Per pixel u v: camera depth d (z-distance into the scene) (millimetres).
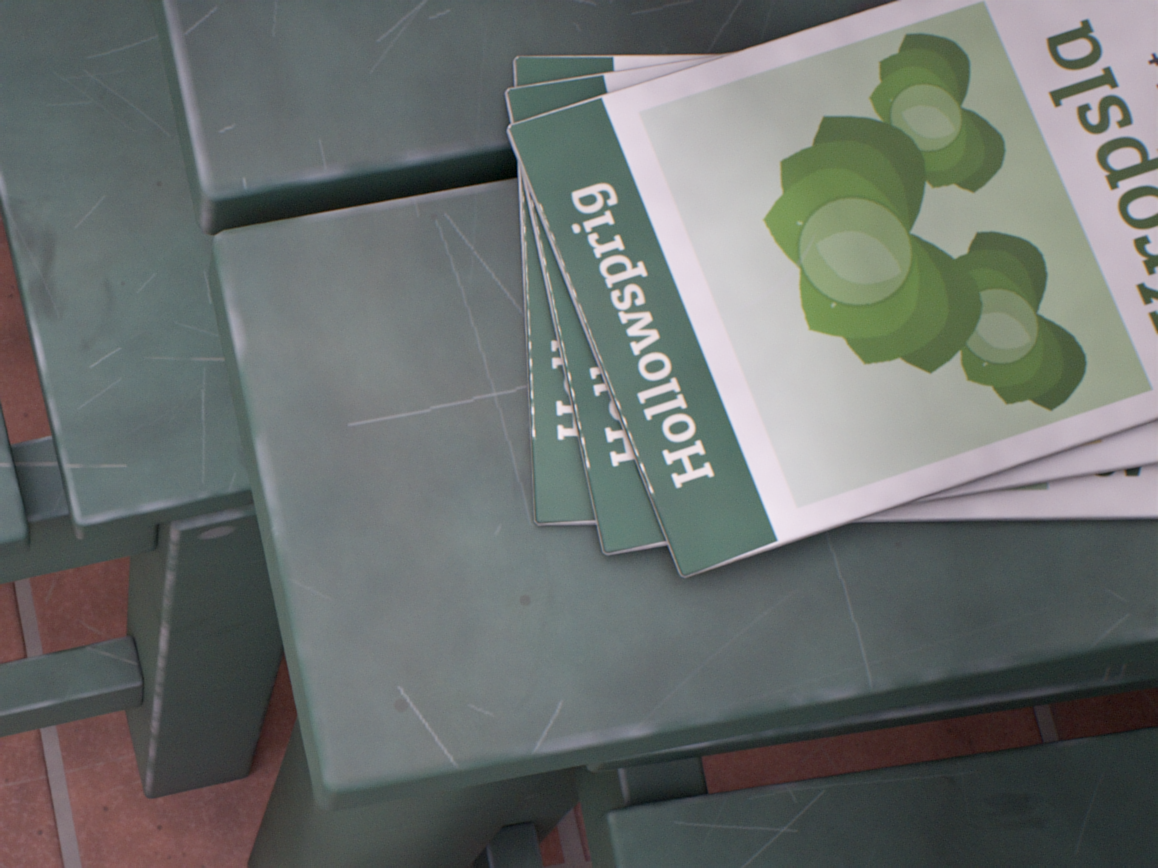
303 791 914
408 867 903
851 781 744
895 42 471
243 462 763
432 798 773
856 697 455
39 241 777
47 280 775
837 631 455
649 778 763
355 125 474
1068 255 463
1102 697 1200
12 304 1237
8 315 1236
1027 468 457
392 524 459
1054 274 462
